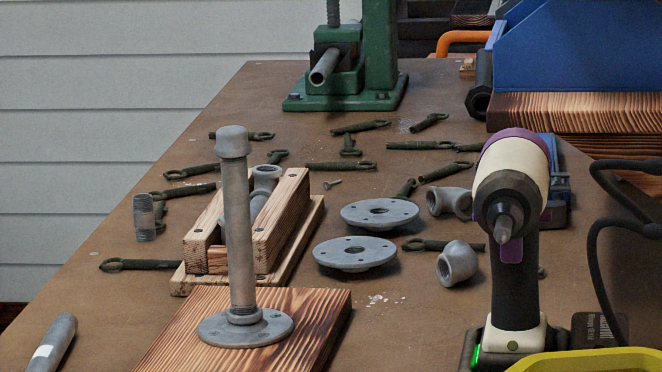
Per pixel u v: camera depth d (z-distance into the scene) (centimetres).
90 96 340.9
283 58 331.6
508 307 123.9
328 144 194.1
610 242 156.9
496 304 124.6
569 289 145.8
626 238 157.8
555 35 133.0
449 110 206.0
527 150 120.6
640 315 139.3
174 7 332.1
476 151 188.2
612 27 132.0
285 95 217.4
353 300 145.9
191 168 184.3
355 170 183.5
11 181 349.6
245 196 131.4
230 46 332.7
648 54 132.1
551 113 129.0
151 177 184.9
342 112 207.7
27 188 349.5
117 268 155.6
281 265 150.8
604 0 131.5
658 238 94.8
